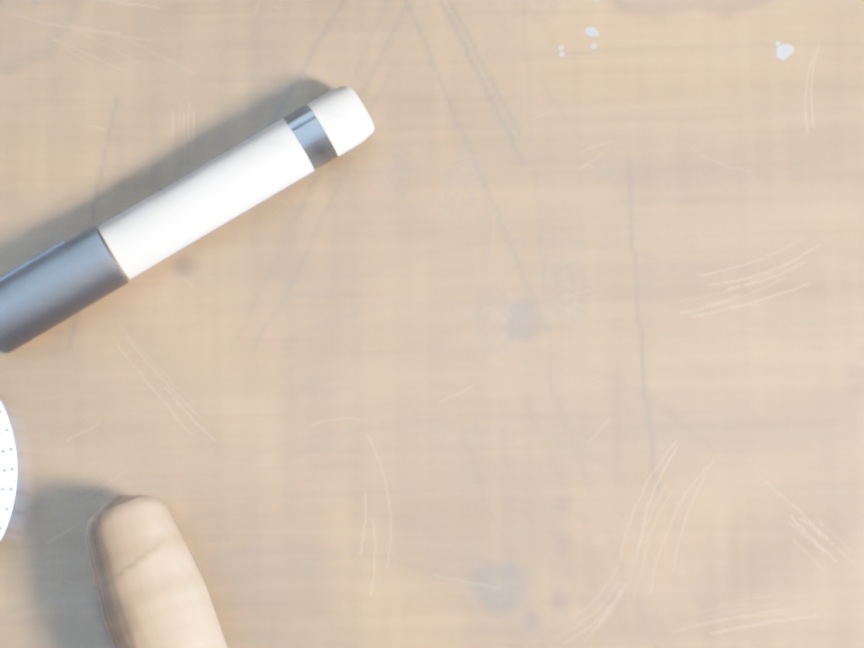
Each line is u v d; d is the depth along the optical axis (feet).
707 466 2.484
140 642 2.366
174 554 2.399
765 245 2.523
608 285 2.521
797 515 2.473
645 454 2.488
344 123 2.495
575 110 2.555
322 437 2.501
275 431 2.503
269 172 2.489
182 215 2.480
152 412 2.510
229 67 2.573
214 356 2.519
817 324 2.507
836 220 2.526
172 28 2.583
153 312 2.529
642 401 2.498
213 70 2.573
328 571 2.476
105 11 2.588
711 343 2.507
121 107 2.569
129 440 2.506
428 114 2.558
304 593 2.473
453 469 2.491
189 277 2.534
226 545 2.484
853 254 2.519
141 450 2.504
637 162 2.543
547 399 2.501
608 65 2.562
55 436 2.509
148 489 2.496
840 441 2.485
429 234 2.535
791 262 2.519
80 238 2.485
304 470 2.495
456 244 2.533
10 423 2.512
